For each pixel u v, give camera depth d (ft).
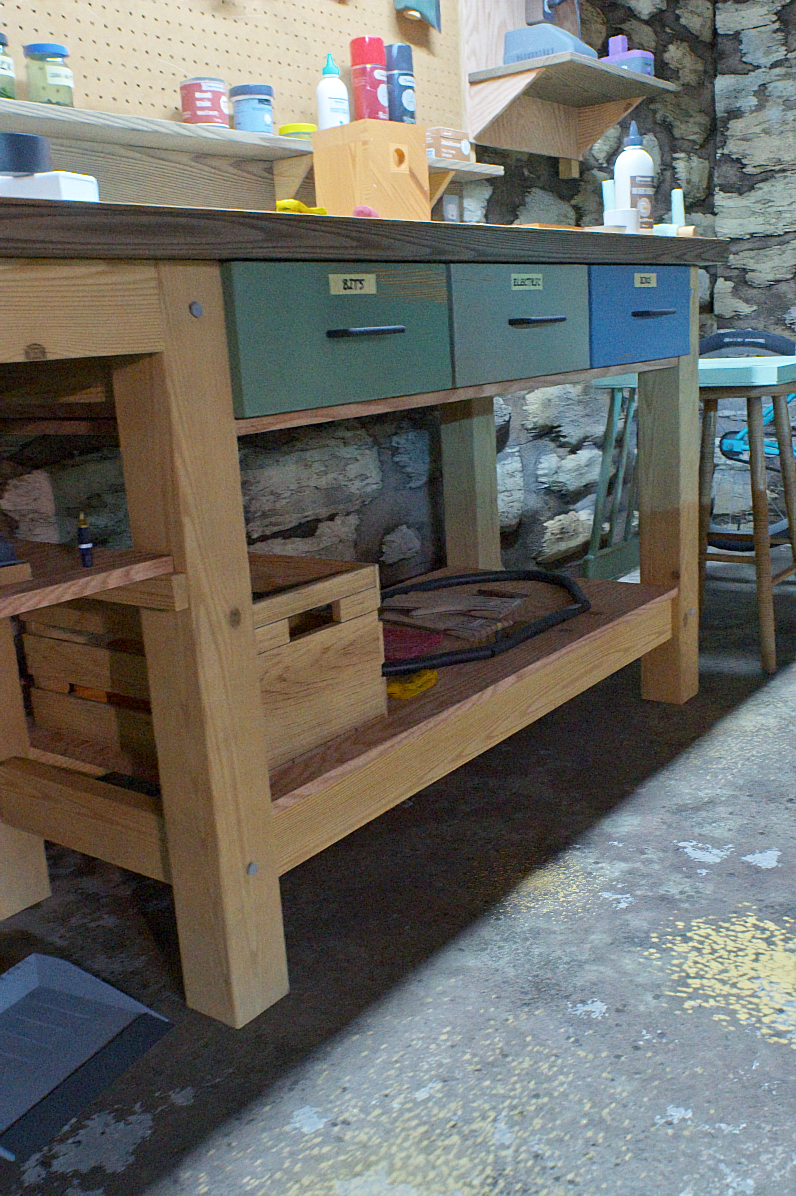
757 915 4.812
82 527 3.672
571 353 5.672
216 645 3.955
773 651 7.906
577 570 10.491
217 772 4.018
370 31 7.060
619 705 7.494
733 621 9.317
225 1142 3.656
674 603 7.282
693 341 7.018
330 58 6.513
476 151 8.541
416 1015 4.265
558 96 8.670
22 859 5.222
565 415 9.922
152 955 4.799
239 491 3.974
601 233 5.656
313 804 4.568
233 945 4.170
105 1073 4.025
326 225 4.018
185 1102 3.860
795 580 10.557
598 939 4.705
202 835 4.102
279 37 6.434
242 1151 3.610
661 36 10.868
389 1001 4.364
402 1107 3.767
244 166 6.324
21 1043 4.227
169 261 3.626
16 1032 4.298
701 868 5.246
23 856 5.225
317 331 4.135
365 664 4.971
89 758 4.948
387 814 6.042
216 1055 4.102
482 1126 3.654
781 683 7.725
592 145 9.262
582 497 10.446
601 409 10.452
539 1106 3.730
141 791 6.397
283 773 4.566
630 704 7.500
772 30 11.370
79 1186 3.504
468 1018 4.226
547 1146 3.548
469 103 8.005
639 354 6.293
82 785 4.730
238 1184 3.471
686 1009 4.197
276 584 5.355
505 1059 3.978
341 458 7.525
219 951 4.198
